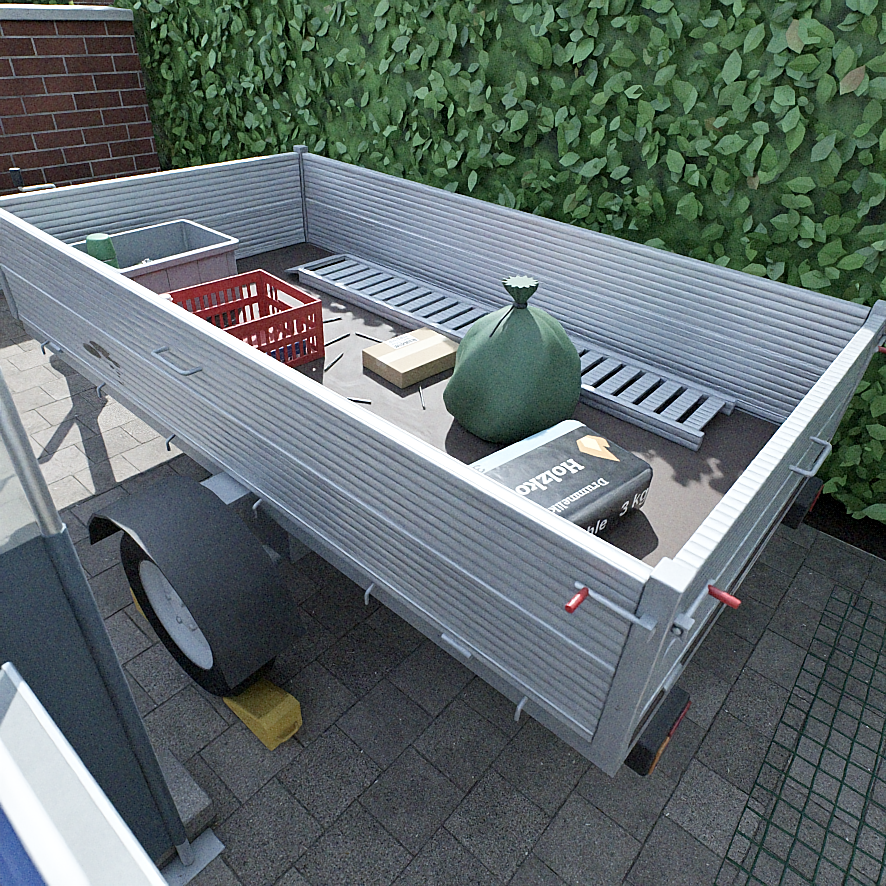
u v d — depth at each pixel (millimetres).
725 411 1683
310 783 1353
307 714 1479
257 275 1900
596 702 880
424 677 1574
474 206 2010
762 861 1273
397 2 2383
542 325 1432
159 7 3291
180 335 1258
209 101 3389
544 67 2106
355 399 1648
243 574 1247
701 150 1888
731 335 1653
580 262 1851
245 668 1228
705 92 1844
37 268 1643
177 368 1238
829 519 2108
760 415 1689
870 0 1519
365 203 2323
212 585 1209
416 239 2228
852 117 1663
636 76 1964
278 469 1219
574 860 1258
